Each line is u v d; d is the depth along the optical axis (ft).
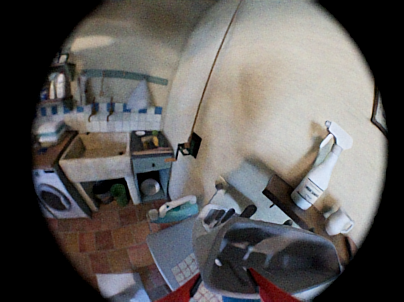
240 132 1.442
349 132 0.357
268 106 1.087
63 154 0.862
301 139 0.820
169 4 1.159
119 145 3.115
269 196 0.707
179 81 2.968
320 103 0.592
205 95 1.985
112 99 2.277
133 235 2.274
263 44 0.913
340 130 0.345
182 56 2.881
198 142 2.174
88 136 2.010
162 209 1.197
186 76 2.601
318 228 0.369
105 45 1.041
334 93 0.427
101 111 2.148
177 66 3.129
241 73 1.306
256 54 1.047
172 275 0.616
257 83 1.146
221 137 1.729
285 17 0.446
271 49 0.856
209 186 2.035
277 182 0.877
